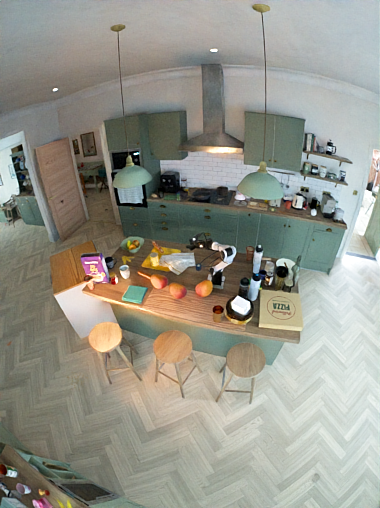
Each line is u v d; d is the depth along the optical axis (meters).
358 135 2.179
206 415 1.712
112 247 3.965
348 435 1.237
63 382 1.934
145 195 3.300
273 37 1.000
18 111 2.474
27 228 4.982
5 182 5.162
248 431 1.538
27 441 1.278
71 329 2.529
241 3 0.569
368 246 3.652
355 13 0.303
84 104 3.174
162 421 1.675
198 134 3.070
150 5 0.602
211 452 1.408
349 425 1.320
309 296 2.789
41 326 2.535
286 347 2.221
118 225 4.623
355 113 2.006
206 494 1.071
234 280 1.844
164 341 1.702
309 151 2.466
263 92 2.372
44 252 3.980
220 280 1.781
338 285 2.891
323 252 2.904
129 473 1.230
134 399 1.854
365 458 0.949
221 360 2.186
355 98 1.866
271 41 1.096
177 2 0.592
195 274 1.928
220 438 1.514
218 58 1.856
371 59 0.729
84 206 4.755
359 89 1.693
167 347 1.657
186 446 1.469
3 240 4.602
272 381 1.922
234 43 1.283
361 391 1.572
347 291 2.770
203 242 1.748
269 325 1.423
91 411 1.709
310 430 1.415
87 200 6.032
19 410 1.544
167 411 1.758
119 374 2.074
